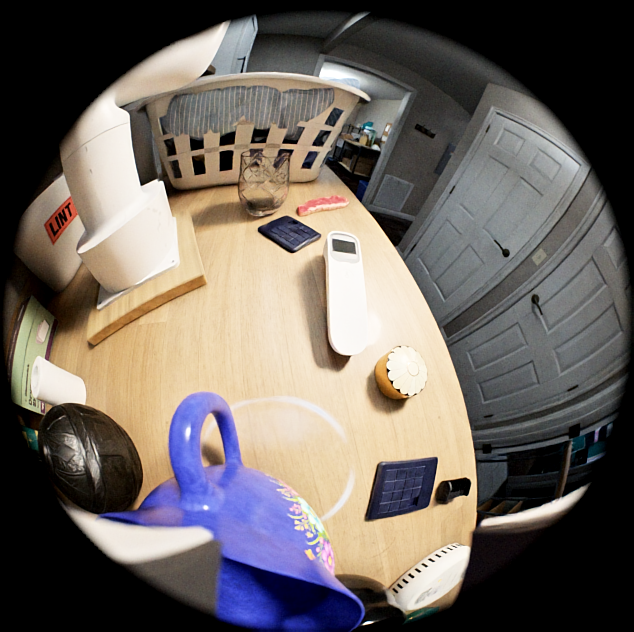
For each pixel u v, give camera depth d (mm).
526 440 472
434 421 155
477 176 753
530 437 445
